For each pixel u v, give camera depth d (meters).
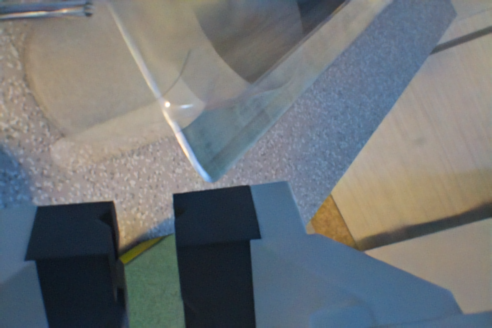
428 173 2.339
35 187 0.548
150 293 0.560
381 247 2.278
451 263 1.998
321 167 0.840
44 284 0.097
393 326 0.065
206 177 0.690
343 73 0.929
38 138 0.561
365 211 2.476
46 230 0.102
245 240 0.097
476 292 1.818
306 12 1.027
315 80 0.875
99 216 0.105
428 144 2.302
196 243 0.097
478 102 2.190
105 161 0.607
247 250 0.097
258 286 0.098
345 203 2.492
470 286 1.855
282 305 0.095
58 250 0.097
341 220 2.508
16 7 0.382
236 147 0.729
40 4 0.376
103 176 0.601
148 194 0.633
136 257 0.562
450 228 2.384
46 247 0.098
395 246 2.239
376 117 0.965
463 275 1.916
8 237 0.100
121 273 0.113
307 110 0.847
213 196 0.108
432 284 0.083
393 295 0.082
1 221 0.104
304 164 0.816
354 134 0.912
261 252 0.095
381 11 1.050
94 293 0.098
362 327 0.077
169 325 0.566
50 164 0.564
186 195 0.109
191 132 0.687
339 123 0.892
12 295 0.092
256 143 0.762
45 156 0.562
